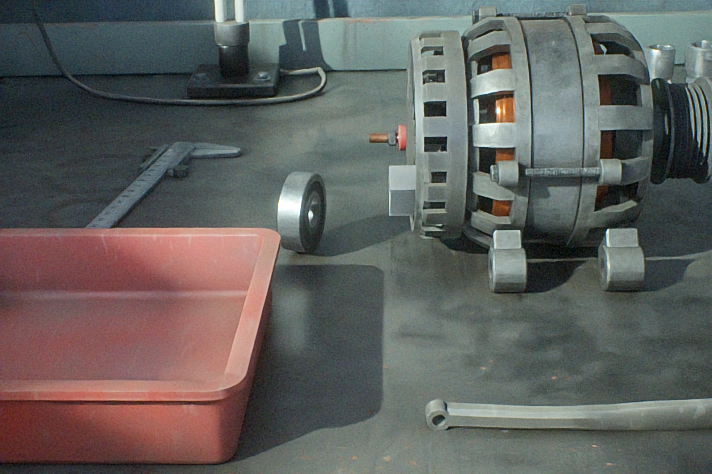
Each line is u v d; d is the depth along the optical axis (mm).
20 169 762
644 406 436
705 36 993
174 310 542
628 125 532
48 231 550
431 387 475
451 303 552
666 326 524
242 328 446
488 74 541
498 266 549
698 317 532
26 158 785
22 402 412
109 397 403
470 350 505
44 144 815
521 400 464
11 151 801
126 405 411
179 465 424
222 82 932
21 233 548
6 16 1012
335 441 437
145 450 419
